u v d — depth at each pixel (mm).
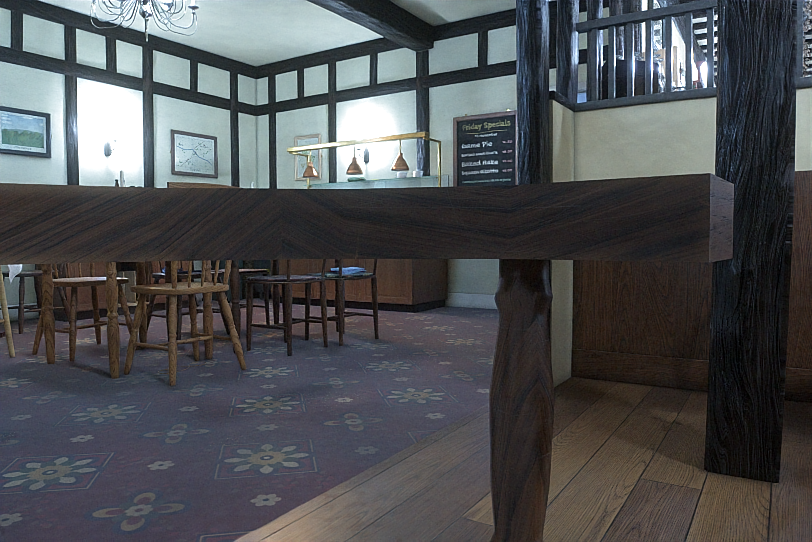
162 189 212
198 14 5671
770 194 1610
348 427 2193
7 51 5014
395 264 5631
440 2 5455
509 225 213
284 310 3988
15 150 5099
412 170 6303
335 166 6840
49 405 2473
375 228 223
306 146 6487
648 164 2738
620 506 1518
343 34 6304
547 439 210
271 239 220
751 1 1609
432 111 6140
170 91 6412
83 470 1767
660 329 2746
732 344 1679
